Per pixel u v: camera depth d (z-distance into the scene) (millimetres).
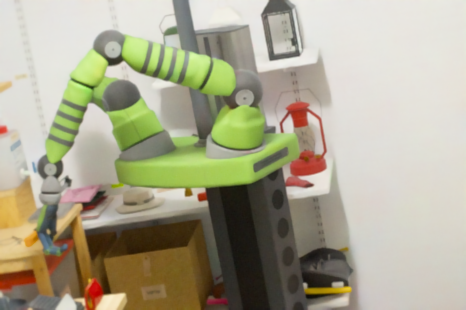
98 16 4196
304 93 4169
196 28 4161
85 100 3126
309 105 4005
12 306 3228
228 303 3760
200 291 4072
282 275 3606
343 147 4200
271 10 3924
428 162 4173
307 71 4148
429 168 4178
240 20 3945
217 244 3713
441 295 4291
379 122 4160
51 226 3216
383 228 4255
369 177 4215
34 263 3444
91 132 4308
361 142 4187
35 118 4323
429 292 4294
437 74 4090
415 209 4222
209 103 3570
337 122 4180
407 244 4259
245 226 3620
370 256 4288
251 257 3643
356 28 4088
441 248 4246
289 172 4109
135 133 3465
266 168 3293
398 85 4118
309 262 4170
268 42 3950
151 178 3397
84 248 3893
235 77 3206
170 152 3481
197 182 3299
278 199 3594
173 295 4015
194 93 3447
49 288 3469
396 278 4297
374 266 4296
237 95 3198
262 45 4146
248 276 3674
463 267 4253
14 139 3764
